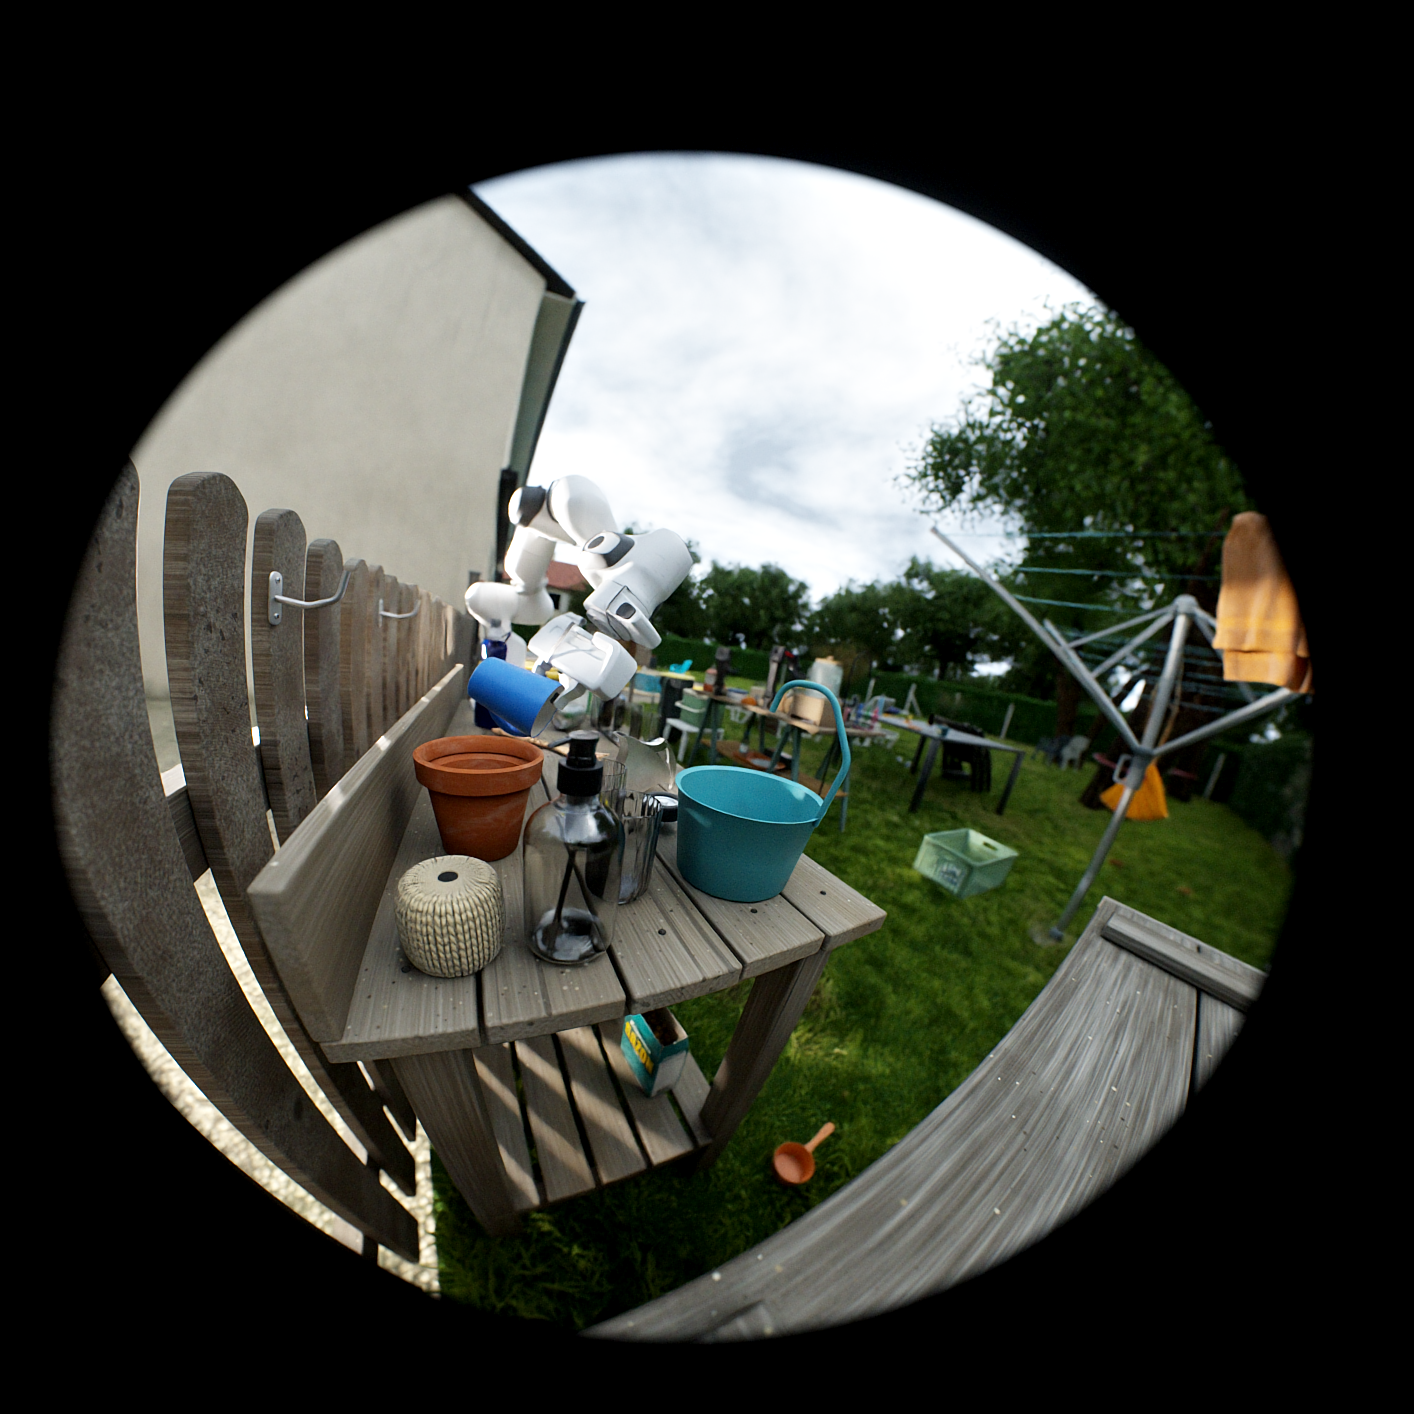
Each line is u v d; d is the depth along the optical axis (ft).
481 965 0.763
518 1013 0.697
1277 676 1.571
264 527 0.749
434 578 12.628
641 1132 1.696
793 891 1.327
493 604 3.131
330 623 1.254
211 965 0.549
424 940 0.674
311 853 0.529
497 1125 1.578
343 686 1.544
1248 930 4.550
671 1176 1.888
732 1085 1.579
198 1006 0.478
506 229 8.232
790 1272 0.288
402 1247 0.932
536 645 1.830
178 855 0.508
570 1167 1.443
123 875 0.368
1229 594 1.824
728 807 1.589
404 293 8.237
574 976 0.827
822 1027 3.297
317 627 1.155
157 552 7.695
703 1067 2.787
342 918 0.632
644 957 0.927
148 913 0.409
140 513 6.969
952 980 3.985
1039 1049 0.632
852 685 49.567
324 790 1.325
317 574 1.098
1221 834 12.597
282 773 0.965
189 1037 0.428
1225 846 10.524
